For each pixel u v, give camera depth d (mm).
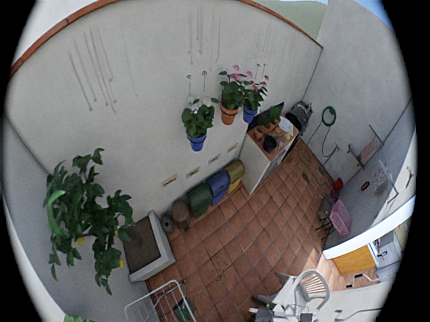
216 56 809
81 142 531
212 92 995
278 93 1711
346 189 1933
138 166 957
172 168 1252
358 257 904
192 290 1357
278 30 937
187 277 1447
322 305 684
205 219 1920
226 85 864
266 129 1665
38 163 324
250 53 955
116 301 631
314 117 2601
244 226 1887
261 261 1588
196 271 1502
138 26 440
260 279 1446
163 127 907
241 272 1512
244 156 1994
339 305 538
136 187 1074
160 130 905
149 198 1298
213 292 1359
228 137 1564
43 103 263
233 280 1453
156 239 1295
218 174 1832
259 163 1719
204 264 1562
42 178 343
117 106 600
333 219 1429
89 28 294
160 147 1000
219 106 1143
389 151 749
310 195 2202
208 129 1243
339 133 2046
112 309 538
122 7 341
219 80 960
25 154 220
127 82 568
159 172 1164
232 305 1264
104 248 523
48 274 193
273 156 1557
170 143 1045
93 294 448
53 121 344
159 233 1340
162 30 521
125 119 678
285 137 1790
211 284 1418
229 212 2003
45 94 257
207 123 903
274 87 1535
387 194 579
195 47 687
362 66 1098
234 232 1831
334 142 2226
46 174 386
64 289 252
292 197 2178
